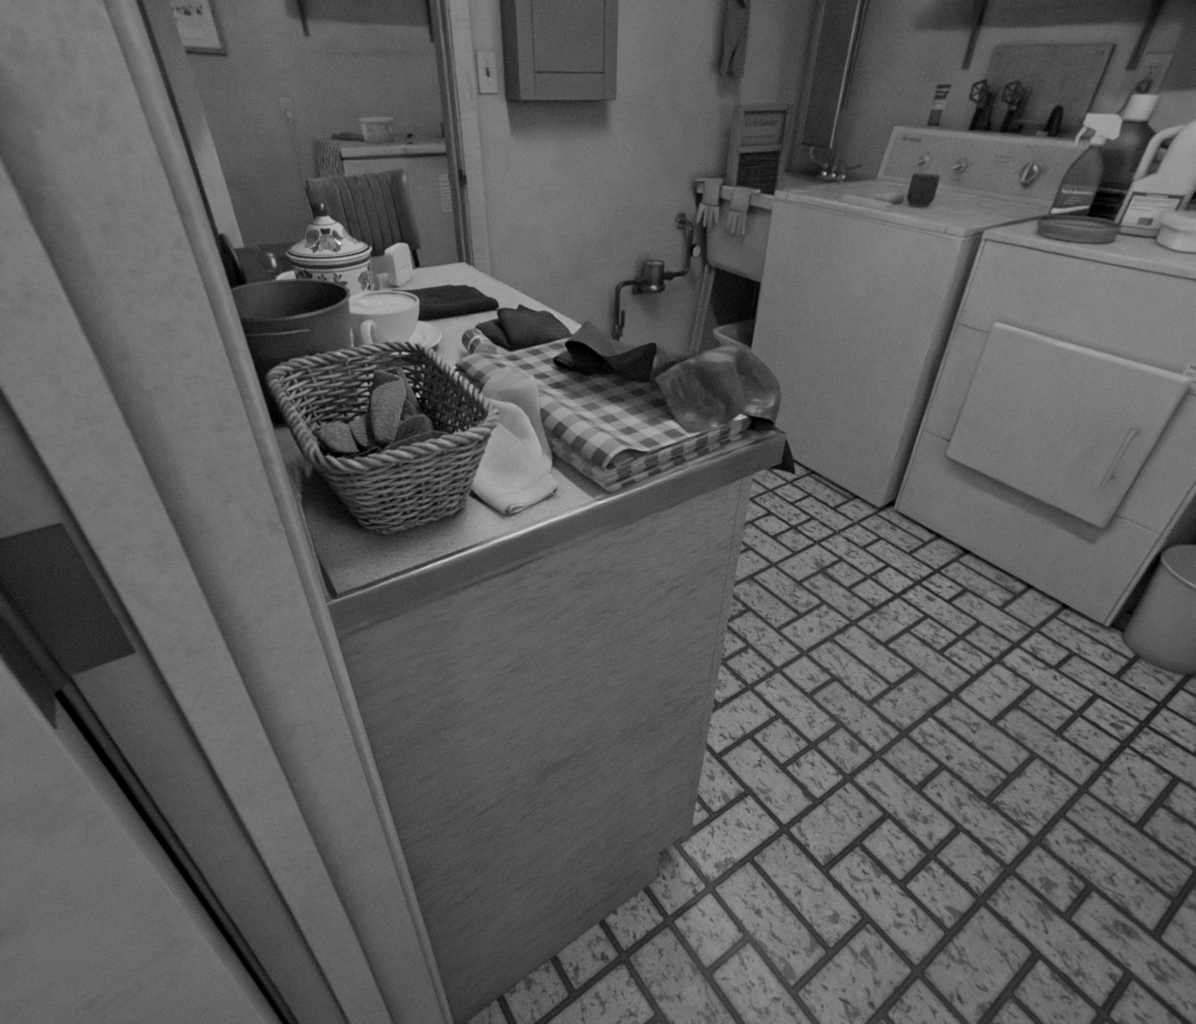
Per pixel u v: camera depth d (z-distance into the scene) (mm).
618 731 885
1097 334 1607
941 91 2242
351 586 536
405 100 4003
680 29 2402
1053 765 1467
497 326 993
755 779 1421
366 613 544
